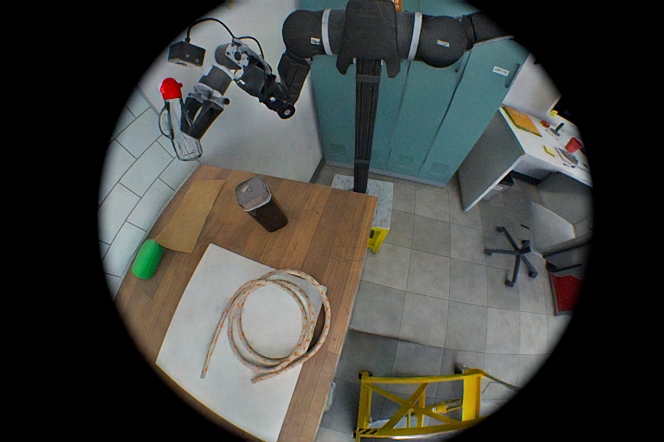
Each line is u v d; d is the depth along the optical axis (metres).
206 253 0.321
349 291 0.285
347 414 0.718
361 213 0.364
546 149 0.744
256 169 0.776
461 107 0.857
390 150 1.310
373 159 1.449
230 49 0.230
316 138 1.373
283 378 0.214
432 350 0.885
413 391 0.770
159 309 0.256
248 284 0.276
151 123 0.295
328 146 1.452
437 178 1.421
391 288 1.096
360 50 0.285
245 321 0.258
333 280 0.295
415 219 1.358
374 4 0.205
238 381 0.206
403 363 0.860
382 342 0.930
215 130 0.503
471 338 0.895
